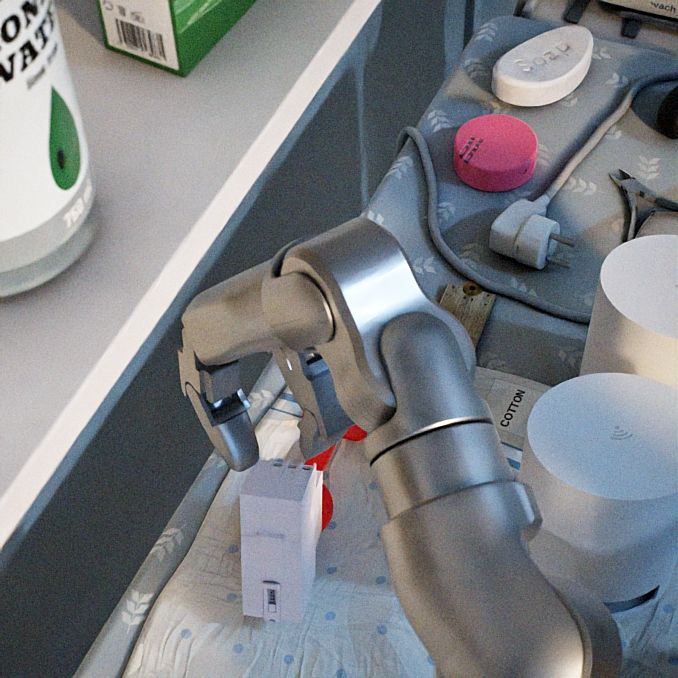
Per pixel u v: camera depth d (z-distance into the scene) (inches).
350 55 51.49
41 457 18.60
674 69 44.61
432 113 44.23
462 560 23.00
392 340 24.35
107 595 47.67
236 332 27.69
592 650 22.30
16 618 41.80
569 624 22.31
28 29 16.94
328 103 51.09
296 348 26.59
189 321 28.81
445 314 25.05
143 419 45.43
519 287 39.69
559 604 22.45
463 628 22.83
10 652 42.21
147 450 46.60
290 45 22.96
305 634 33.63
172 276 20.47
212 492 36.32
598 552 30.54
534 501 23.99
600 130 42.83
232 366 30.06
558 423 30.72
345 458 36.52
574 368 37.86
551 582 22.96
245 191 21.89
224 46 23.06
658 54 45.11
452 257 40.18
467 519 23.13
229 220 46.37
